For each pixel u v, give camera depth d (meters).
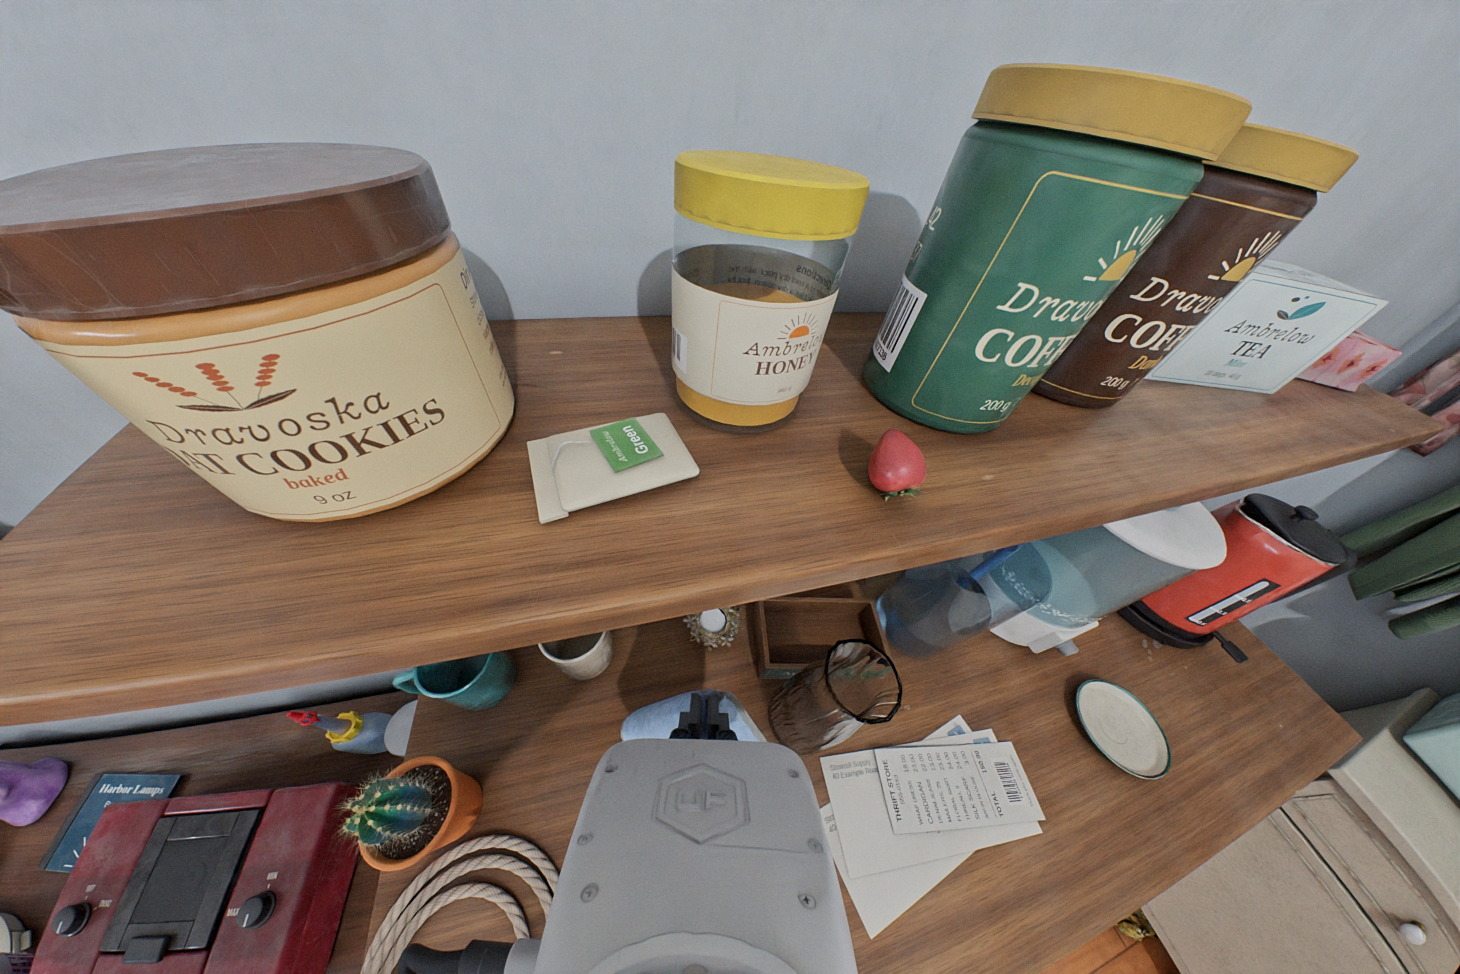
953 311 0.158
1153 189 0.111
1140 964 0.830
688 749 0.170
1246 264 0.158
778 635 0.512
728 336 0.140
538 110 0.175
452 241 0.122
